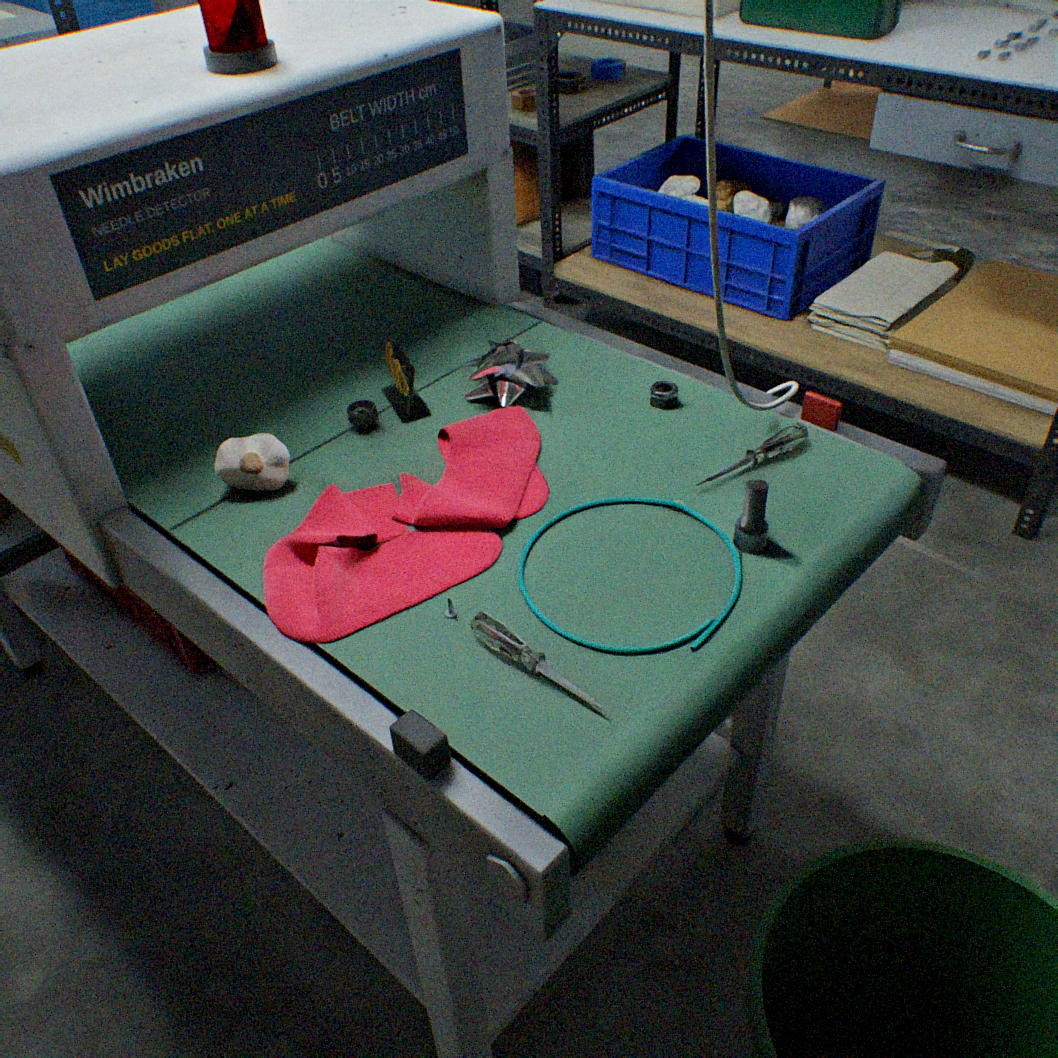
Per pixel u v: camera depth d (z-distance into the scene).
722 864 1.501
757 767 1.385
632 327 2.809
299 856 1.293
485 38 1.065
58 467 0.908
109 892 1.510
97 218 0.835
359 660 0.794
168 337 1.230
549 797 0.687
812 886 1.045
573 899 1.230
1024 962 1.049
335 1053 1.314
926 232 3.209
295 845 1.306
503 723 0.738
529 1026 1.330
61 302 0.842
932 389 2.090
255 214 0.944
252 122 0.903
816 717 1.709
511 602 0.839
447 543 0.897
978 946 1.088
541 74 2.301
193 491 0.980
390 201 1.060
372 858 1.286
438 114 1.059
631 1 2.144
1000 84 1.657
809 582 0.849
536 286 3.035
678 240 2.447
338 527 0.906
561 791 0.690
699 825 1.554
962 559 2.003
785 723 1.701
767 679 1.272
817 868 1.031
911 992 1.188
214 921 1.465
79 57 0.990
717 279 0.806
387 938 1.201
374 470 0.995
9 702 1.814
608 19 2.107
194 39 1.030
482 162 1.137
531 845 0.660
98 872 1.537
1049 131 1.641
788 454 0.986
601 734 0.727
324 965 1.406
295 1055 1.315
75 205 0.817
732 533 0.896
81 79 0.929
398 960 1.180
